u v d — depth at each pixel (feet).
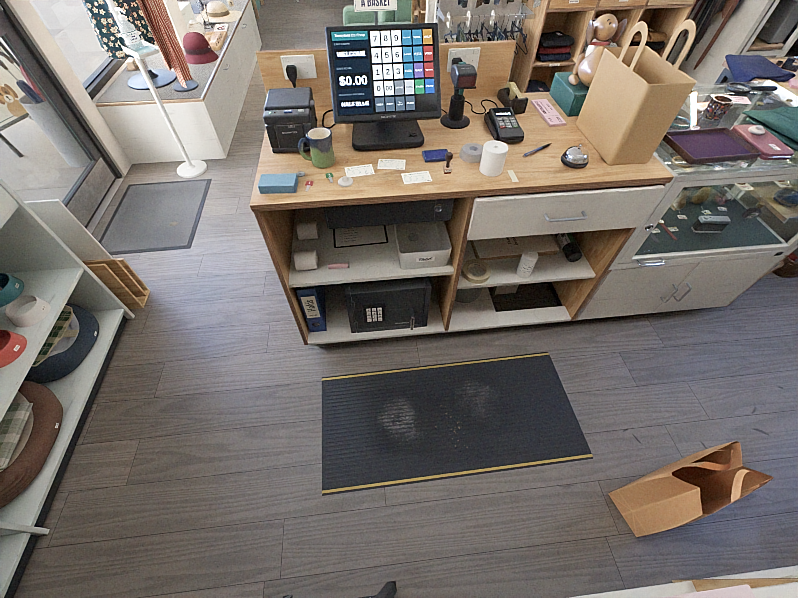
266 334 6.159
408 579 4.165
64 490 4.726
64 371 5.266
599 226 4.197
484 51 4.447
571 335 6.136
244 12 12.208
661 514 3.969
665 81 3.628
